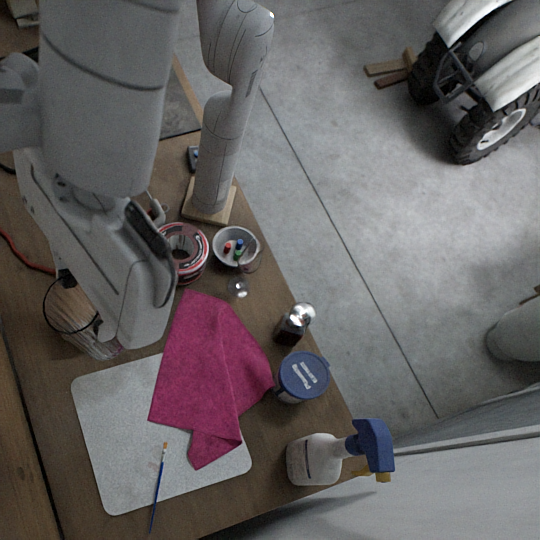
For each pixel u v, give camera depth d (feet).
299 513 2.495
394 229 6.034
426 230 6.052
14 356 2.349
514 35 5.047
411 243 5.982
